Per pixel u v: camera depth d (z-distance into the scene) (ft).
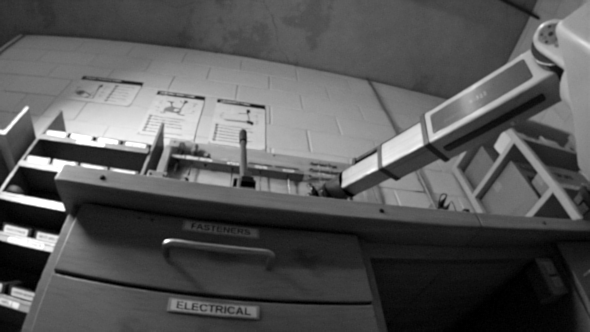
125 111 5.351
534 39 1.672
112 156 4.014
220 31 7.557
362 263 1.700
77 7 6.757
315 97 7.184
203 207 1.676
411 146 2.530
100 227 1.501
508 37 7.764
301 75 7.885
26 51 6.312
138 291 1.311
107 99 5.485
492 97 1.988
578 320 1.765
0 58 5.884
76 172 1.579
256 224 1.782
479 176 5.474
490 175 5.010
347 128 6.445
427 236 1.964
